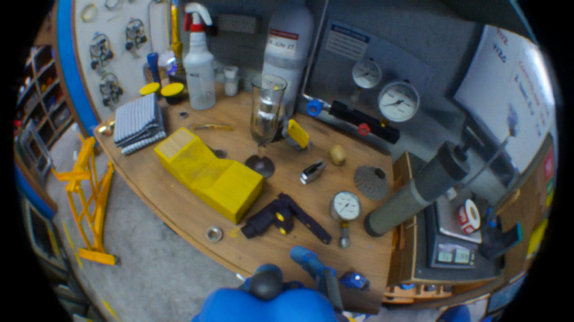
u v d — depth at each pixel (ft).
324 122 1.826
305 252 0.532
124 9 2.348
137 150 1.115
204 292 2.374
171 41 5.107
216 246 0.824
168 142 1.006
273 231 0.960
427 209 1.013
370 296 0.706
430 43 0.883
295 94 1.532
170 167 0.935
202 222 0.901
